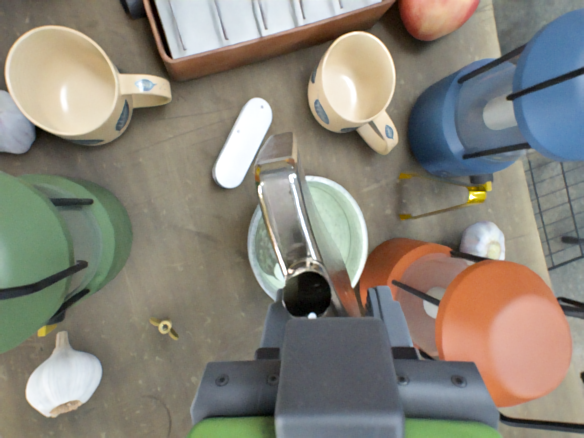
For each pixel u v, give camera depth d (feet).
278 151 0.611
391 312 0.563
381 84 1.546
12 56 1.208
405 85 1.750
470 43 1.804
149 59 1.531
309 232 0.550
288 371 0.353
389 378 0.341
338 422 0.313
